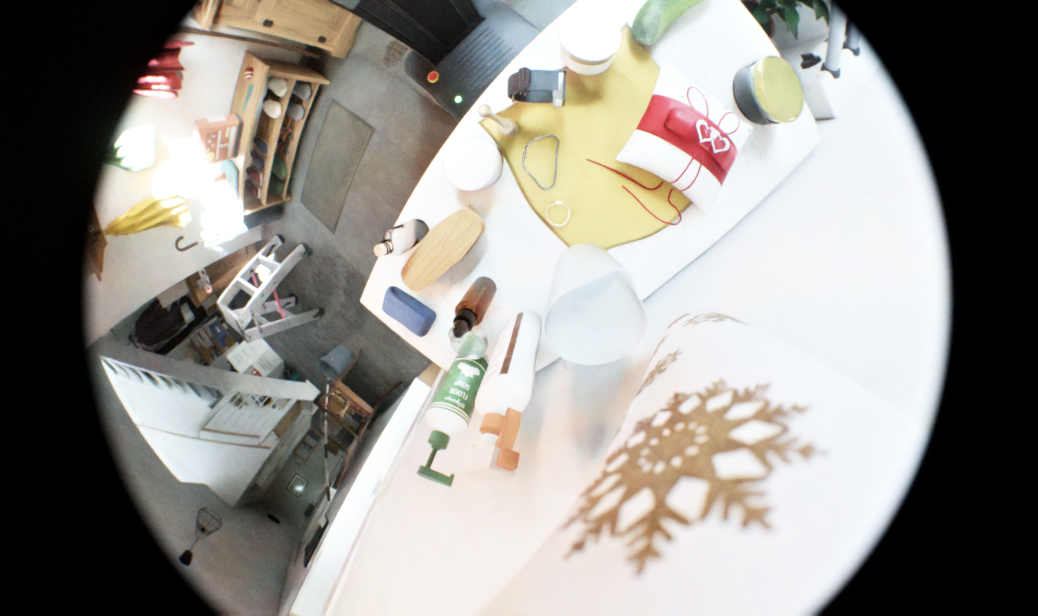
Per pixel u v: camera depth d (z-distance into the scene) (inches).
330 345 80.53
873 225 2.78
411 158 40.92
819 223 5.50
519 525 9.12
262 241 59.88
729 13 3.85
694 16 4.74
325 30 19.66
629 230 11.48
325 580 20.56
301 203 49.50
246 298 83.77
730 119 6.10
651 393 2.03
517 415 8.63
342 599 9.99
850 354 2.93
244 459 70.74
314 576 19.71
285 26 12.83
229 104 18.86
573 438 11.43
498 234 12.99
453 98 26.56
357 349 76.72
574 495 8.61
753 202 8.95
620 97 8.22
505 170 11.13
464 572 8.17
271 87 22.68
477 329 14.84
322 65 29.29
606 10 5.83
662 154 7.86
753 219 9.67
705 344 2.23
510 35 20.67
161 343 44.18
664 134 7.30
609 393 11.81
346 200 47.50
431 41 19.10
